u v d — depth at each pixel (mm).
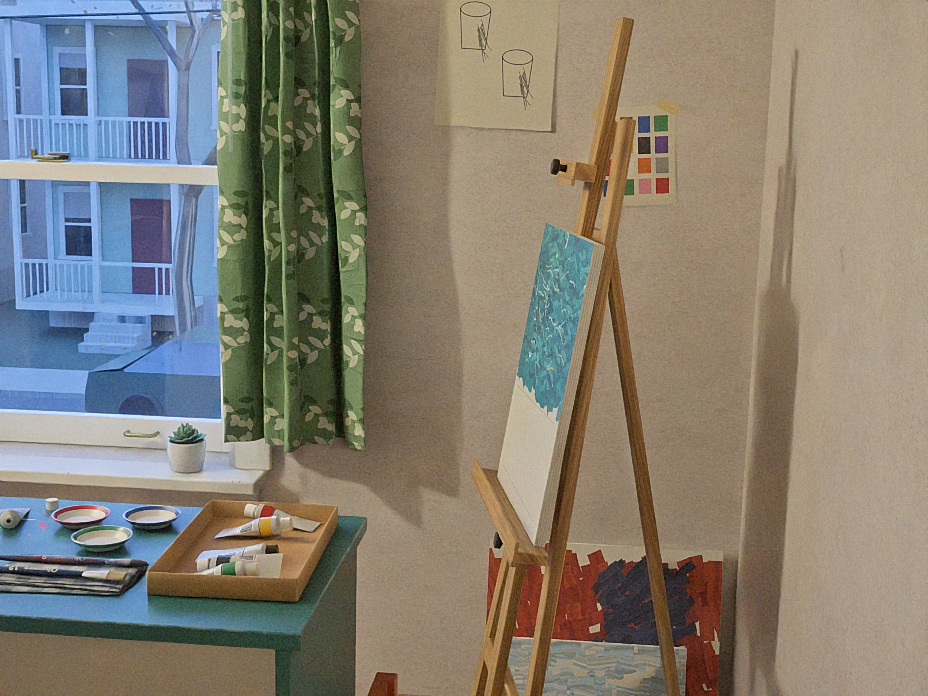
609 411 2659
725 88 2516
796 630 1958
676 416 2646
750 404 2599
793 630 1984
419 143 2598
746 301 2588
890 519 1401
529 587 2708
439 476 2723
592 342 2101
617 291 2206
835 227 1782
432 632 2790
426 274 2646
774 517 2222
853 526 1586
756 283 2579
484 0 2532
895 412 1399
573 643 2679
